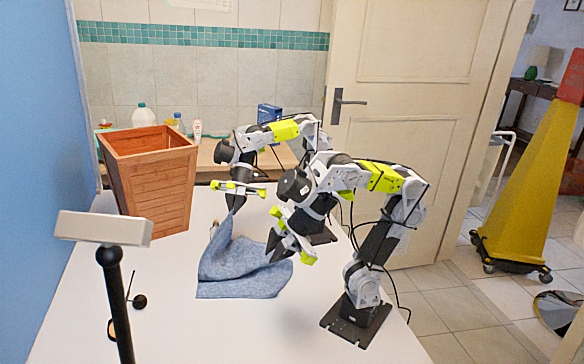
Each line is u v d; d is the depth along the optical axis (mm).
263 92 1990
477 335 1862
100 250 390
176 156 1123
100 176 1480
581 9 3659
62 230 375
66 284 1019
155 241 1222
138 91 1861
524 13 1784
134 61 1797
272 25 1852
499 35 1762
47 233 959
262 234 1297
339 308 963
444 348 1778
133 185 1095
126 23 1719
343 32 1555
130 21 1719
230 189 1105
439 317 1961
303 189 734
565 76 2023
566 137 1996
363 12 1541
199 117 1980
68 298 974
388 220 891
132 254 1154
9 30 805
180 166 1153
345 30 1554
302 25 1880
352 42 1584
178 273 1089
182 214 1249
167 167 1129
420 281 2211
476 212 3022
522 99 4467
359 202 1974
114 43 1746
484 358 1739
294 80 1996
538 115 4344
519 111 4515
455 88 1825
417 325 1899
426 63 1722
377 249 858
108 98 1846
